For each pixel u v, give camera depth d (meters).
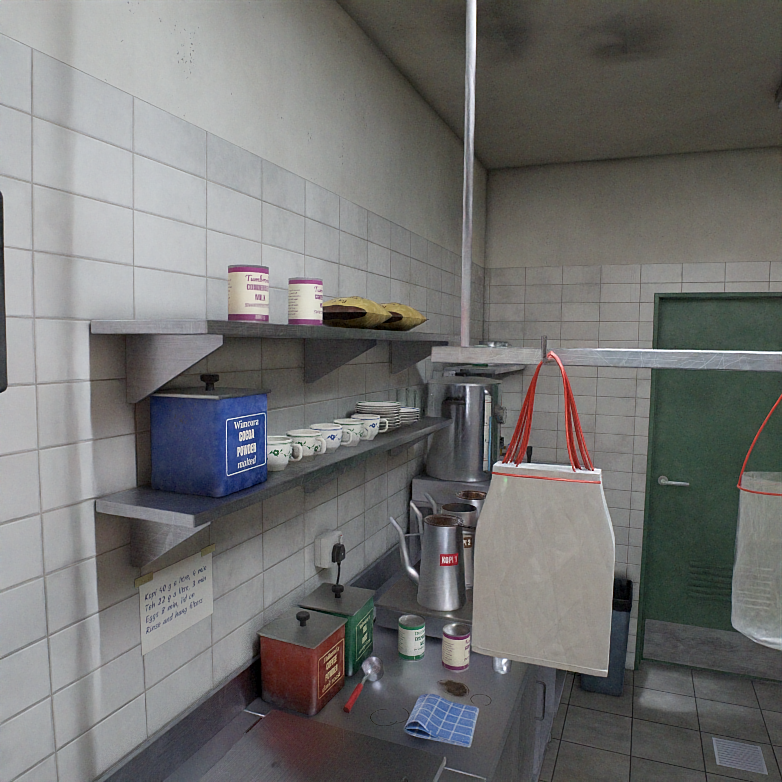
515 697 1.485
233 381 1.360
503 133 2.803
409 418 1.942
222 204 1.295
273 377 1.508
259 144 1.408
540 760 2.303
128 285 1.066
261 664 1.446
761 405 3.058
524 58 2.048
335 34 1.718
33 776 0.916
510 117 2.600
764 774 2.432
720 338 3.111
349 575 1.963
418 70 2.159
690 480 3.211
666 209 3.069
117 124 1.023
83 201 0.969
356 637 1.578
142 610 1.126
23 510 0.894
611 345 3.218
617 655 3.005
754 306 3.040
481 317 3.420
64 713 0.970
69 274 0.952
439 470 2.378
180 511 0.952
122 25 1.018
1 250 0.403
